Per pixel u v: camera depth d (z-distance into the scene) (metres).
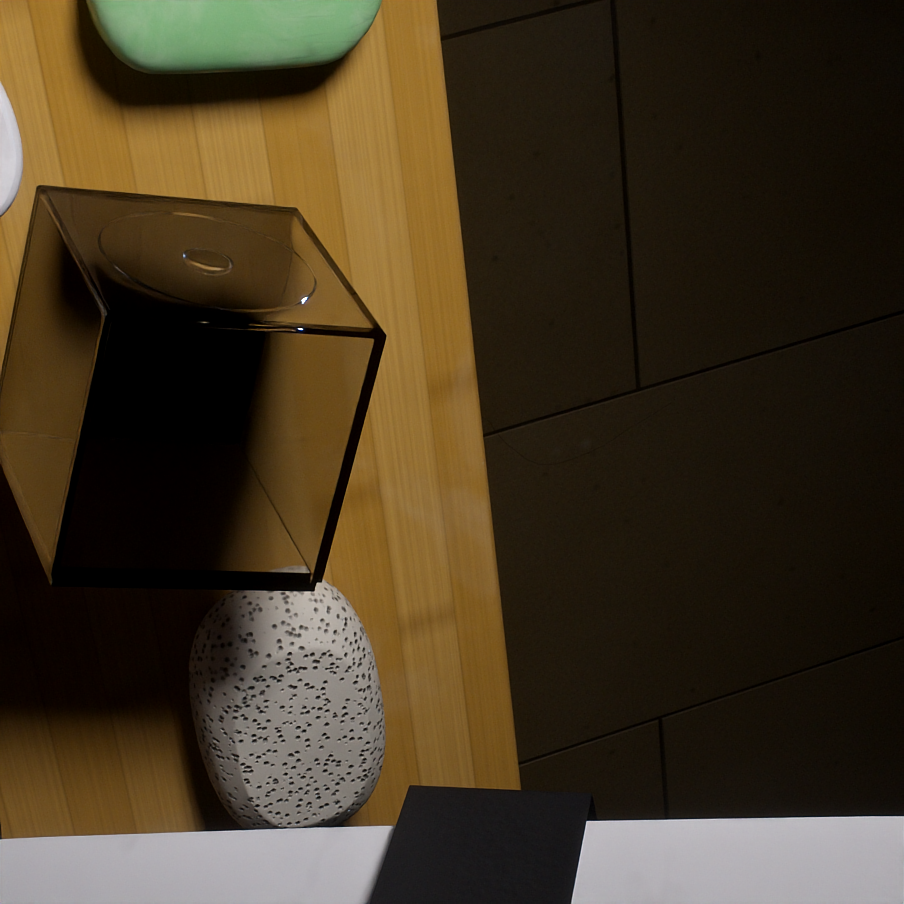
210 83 0.699
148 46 0.664
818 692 2.052
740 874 0.133
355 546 0.796
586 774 2.006
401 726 0.840
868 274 1.855
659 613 1.949
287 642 0.772
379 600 0.810
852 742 2.095
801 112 1.763
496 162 1.695
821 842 0.136
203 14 0.665
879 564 2.005
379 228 0.742
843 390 1.902
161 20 0.661
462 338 0.771
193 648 0.782
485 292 1.744
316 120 0.717
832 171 1.797
